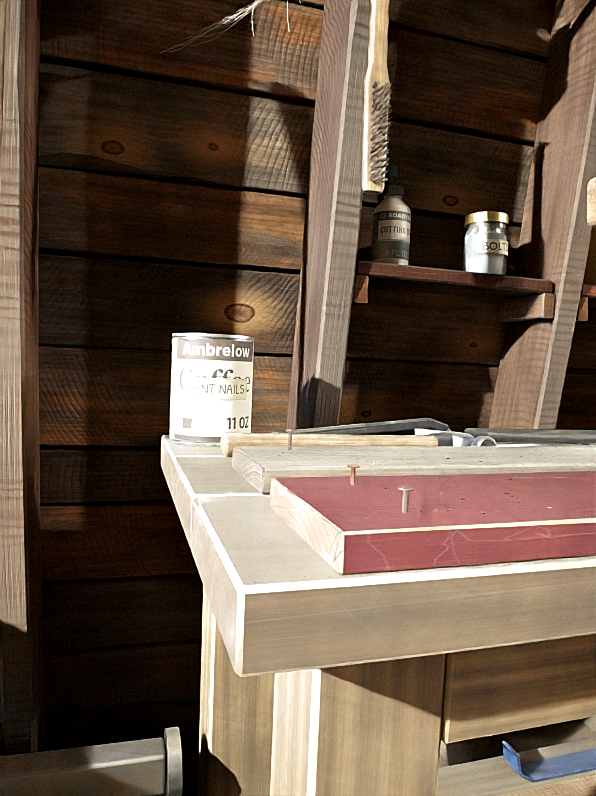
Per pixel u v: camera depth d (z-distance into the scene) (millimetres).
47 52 785
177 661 1068
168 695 1080
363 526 291
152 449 966
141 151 849
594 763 888
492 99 973
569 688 382
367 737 341
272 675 716
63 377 894
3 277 714
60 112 809
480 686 362
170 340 926
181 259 902
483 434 830
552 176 964
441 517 315
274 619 267
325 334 847
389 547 287
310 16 865
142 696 1065
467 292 983
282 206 923
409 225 900
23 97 678
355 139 792
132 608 1019
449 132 969
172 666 1067
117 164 847
